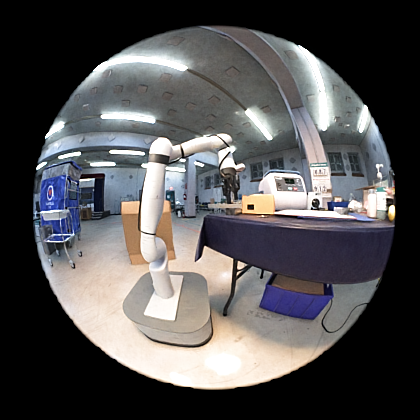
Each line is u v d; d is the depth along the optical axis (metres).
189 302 0.368
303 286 0.382
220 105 2.430
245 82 1.356
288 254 0.211
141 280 0.459
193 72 1.008
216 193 5.907
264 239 0.267
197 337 0.211
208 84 1.524
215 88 1.686
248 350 0.152
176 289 0.444
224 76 1.221
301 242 0.187
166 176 9.450
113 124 1.934
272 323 0.316
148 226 0.328
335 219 0.159
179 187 10.496
